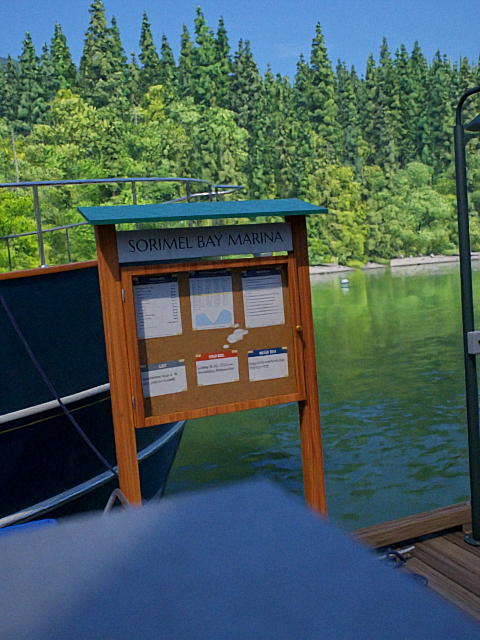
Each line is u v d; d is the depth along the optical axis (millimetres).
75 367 3706
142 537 205
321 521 206
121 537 206
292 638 143
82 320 3713
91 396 3823
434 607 151
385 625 146
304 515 212
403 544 3732
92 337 3781
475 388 3596
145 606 162
